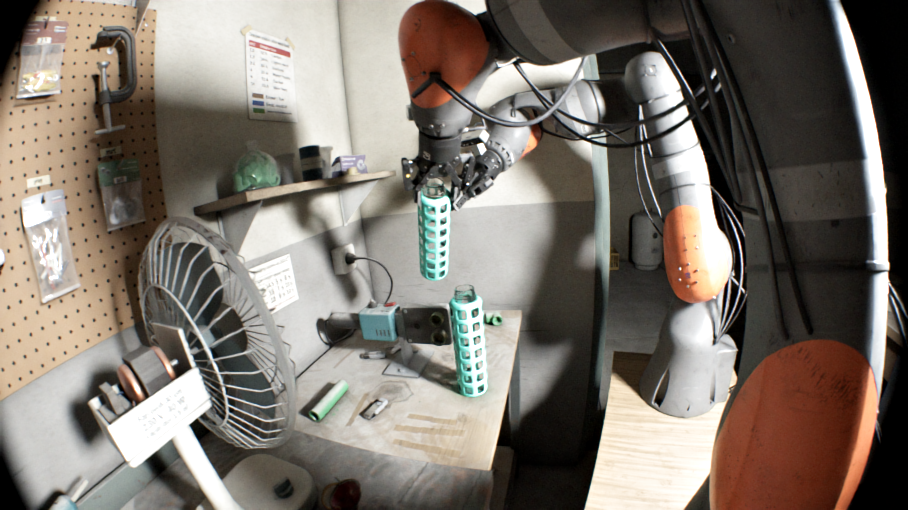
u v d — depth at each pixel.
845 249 0.096
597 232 1.075
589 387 1.239
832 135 0.089
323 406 0.701
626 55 4.091
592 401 1.353
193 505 0.369
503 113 0.792
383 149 1.171
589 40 0.256
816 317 0.113
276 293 0.838
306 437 0.556
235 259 0.284
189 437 0.291
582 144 0.963
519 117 0.803
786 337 0.131
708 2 0.123
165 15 0.435
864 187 0.080
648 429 0.644
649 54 0.545
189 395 0.278
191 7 0.493
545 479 1.275
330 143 1.080
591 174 0.981
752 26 0.102
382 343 1.032
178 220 0.296
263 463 0.443
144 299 0.307
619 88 0.681
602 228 1.152
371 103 1.134
